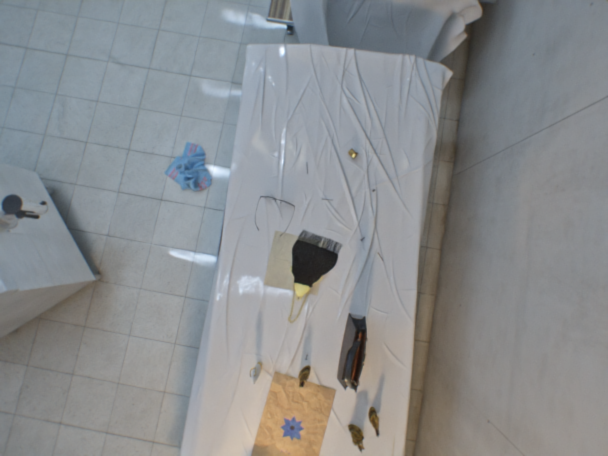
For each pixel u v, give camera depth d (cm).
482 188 148.1
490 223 135.7
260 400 104.2
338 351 105.8
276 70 116.4
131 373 176.5
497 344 116.3
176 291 181.2
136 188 187.8
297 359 105.6
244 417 103.7
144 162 189.5
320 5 133.2
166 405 174.6
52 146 190.9
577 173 93.3
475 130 166.5
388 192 111.4
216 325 105.4
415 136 112.2
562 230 95.1
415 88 114.9
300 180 112.1
